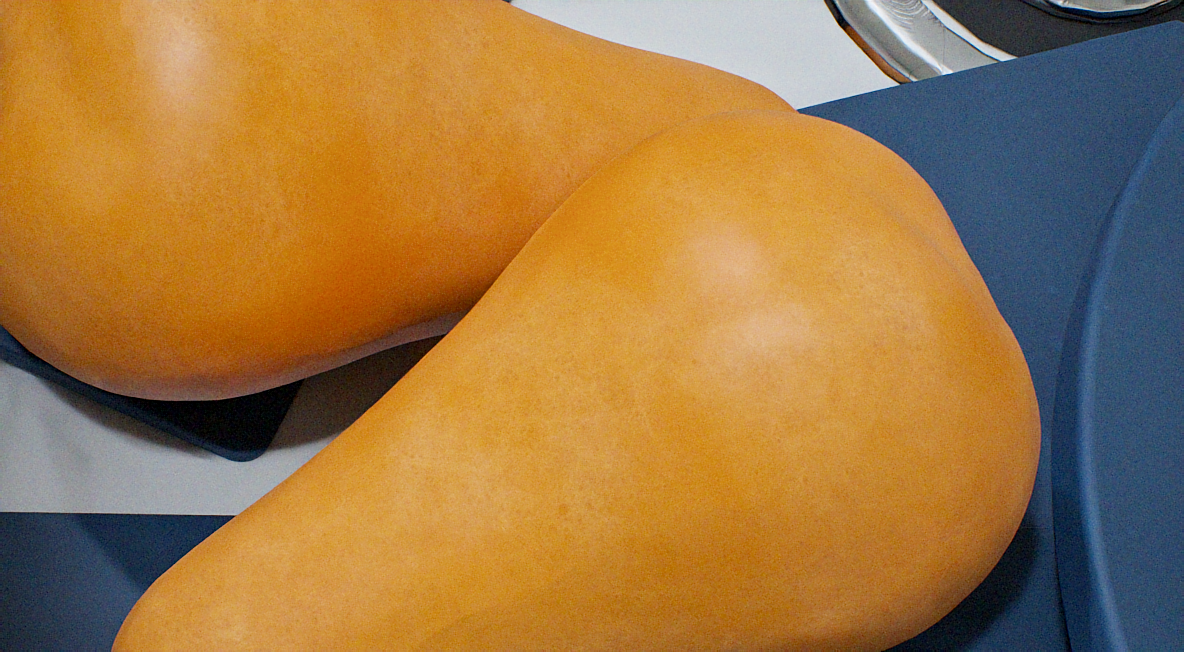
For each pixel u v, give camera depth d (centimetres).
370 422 39.2
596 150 42.0
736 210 38.0
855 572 38.0
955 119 47.5
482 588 38.0
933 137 47.3
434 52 40.6
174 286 39.2
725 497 37.4
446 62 40.7
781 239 37.7
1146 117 47.9
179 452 43.7
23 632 41.6
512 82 41.4
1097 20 49.2
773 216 37.9
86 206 38.9
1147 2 49.3
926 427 37.6
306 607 38.2
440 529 38.0
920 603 38.9
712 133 39.2
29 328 40.4
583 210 39.2
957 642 42.5
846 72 48.3
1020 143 47.4
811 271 37.4
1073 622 40.5
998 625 42.7
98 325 39.7
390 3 40.4
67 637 41.6
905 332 37.4
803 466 37.3
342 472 38.8
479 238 41.1
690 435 37.3
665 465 37.4
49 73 39.3
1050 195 46.9
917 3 48.9
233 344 39.9
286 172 39.1
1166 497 41.0
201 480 43.5
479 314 39.4
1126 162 47.4
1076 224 46.7
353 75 39.5
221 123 38.7
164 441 43.8
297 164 39.1
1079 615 40.3
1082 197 47.0
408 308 41.3
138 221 38.9
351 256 39.9
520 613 38.1
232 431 43.7
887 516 37.7
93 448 43.6
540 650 38.4
